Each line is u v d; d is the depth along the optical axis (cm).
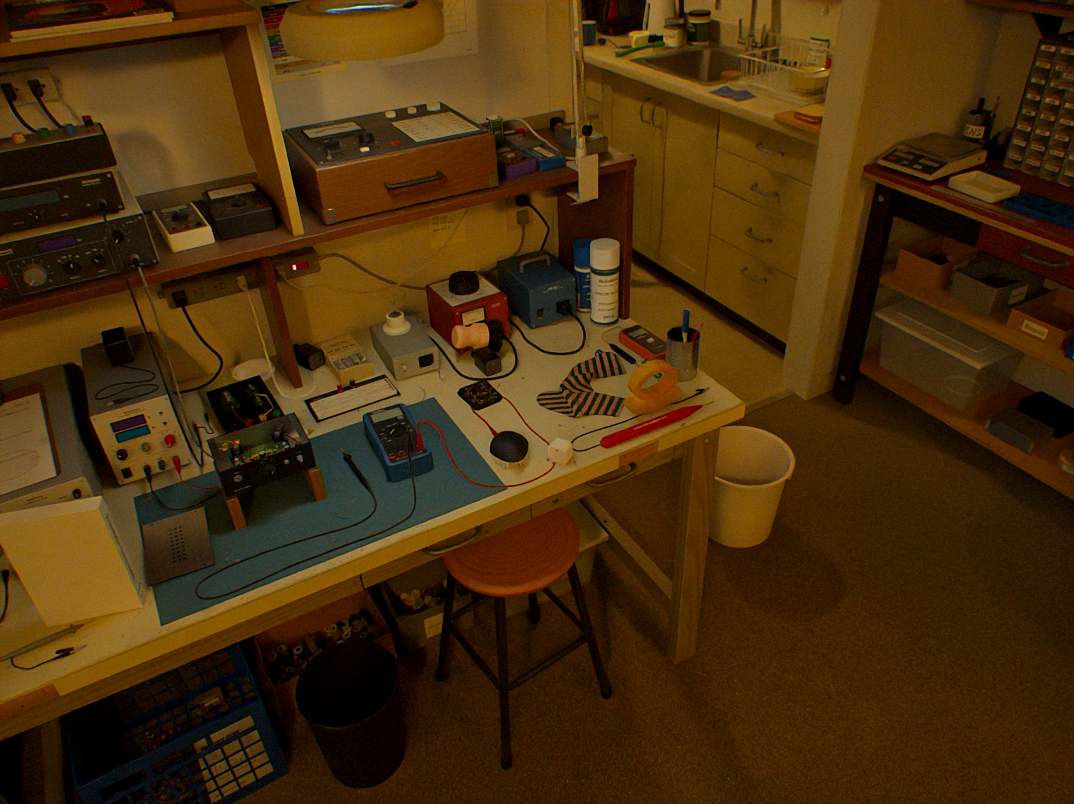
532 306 182.5
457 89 173.9
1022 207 213.3
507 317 180.0
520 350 179.7
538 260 187.1
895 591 221.8
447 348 181.6
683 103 317.1
